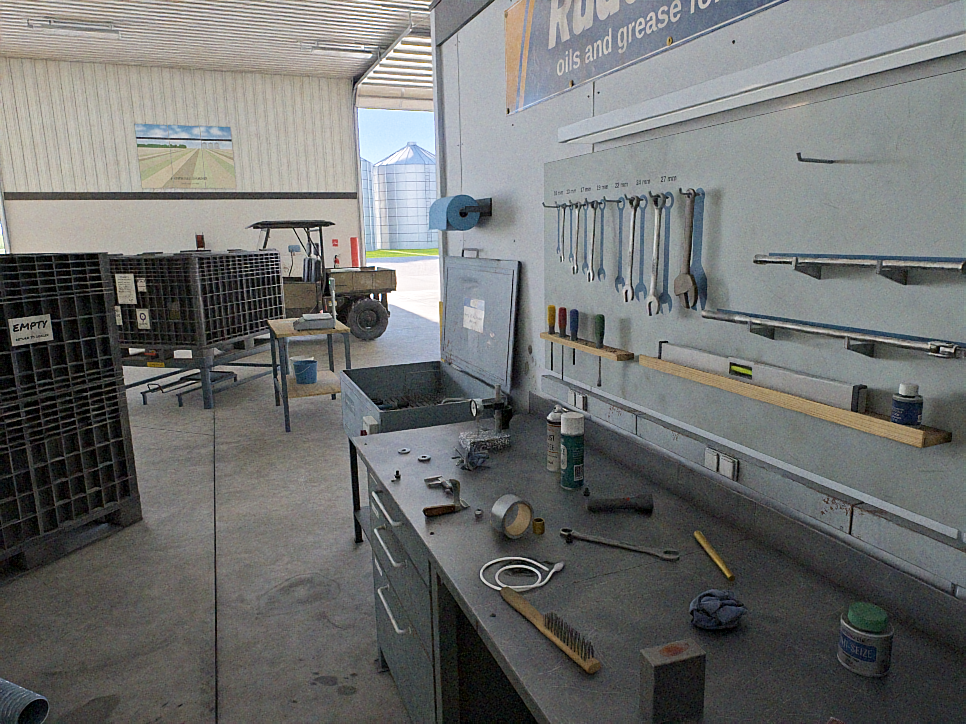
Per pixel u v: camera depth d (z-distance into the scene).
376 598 2.401
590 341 2.168
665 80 1.743
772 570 1.386
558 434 1.956
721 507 1.628
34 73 14.300
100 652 2.614
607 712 0.991
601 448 2.133
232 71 15.755
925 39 0.990
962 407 1.091
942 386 1.118
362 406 2.858
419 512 1.715
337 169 17.065
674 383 1.787
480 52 2.852
